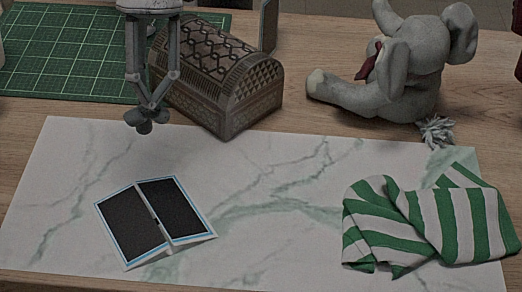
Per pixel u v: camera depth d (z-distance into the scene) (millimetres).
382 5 1131
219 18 1394
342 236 993
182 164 1095
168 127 1155
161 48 1149
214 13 1407
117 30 1348
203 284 933
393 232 984
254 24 1389
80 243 972
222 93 1085
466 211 1016
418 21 1072
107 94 1206
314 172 1096
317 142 1147
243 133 1154
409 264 954
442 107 1230
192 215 1012
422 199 1041
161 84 938
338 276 953
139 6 873
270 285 937
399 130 1179
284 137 1151
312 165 1107
